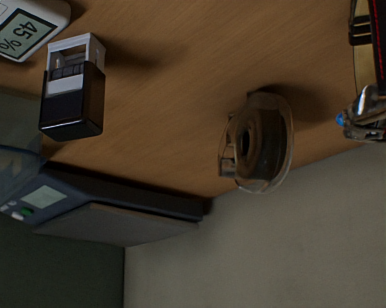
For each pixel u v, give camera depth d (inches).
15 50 12.15
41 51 13.44
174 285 27.08
